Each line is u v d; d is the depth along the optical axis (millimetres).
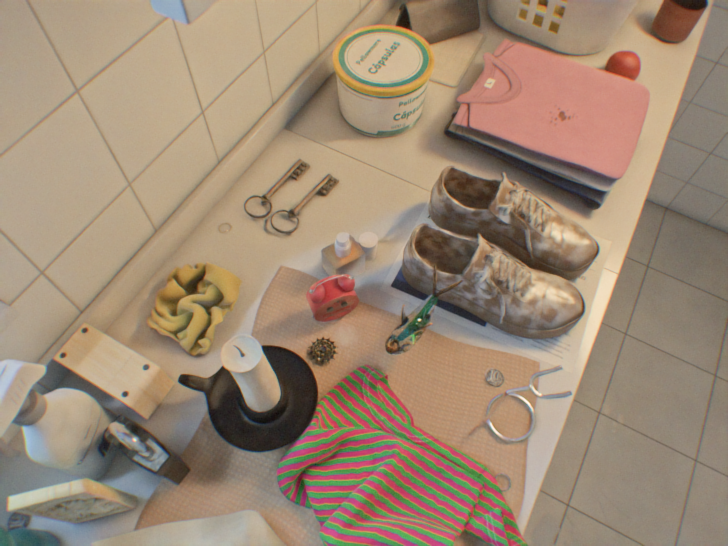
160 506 622
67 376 699
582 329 752
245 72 787
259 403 604
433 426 678
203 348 706
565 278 780
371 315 754
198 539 601
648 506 1475
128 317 744
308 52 924
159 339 729
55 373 676
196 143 758
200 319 708
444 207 790
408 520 594
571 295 719
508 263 709
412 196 864
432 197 809
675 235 1946
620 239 832
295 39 869
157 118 665
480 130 852
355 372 694
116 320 741
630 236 835
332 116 950
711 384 1660
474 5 1041
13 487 628
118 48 565
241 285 774
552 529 1441
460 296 740
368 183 875
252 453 656
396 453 620
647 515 1463
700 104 1641
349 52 873
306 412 649
